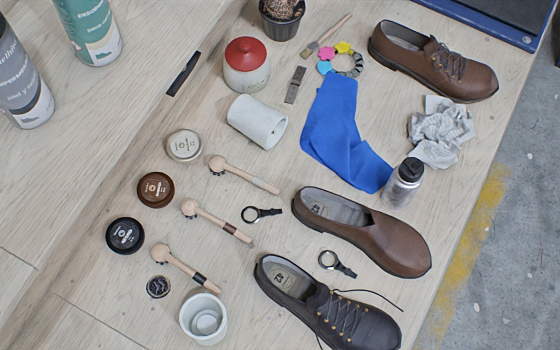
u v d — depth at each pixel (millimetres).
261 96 1304
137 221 1160
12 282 564
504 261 2091
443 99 1292
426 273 1153
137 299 1127
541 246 2113
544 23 1372
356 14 1395
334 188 1221
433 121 1249
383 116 1288
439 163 1224
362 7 1403
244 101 1215
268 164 1240
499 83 1325
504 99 1309
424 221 1195
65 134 628
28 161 615
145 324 1109
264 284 1096
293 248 1170
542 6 1377
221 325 1007
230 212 1198
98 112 638
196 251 1166
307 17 1389
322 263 1153
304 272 1074
